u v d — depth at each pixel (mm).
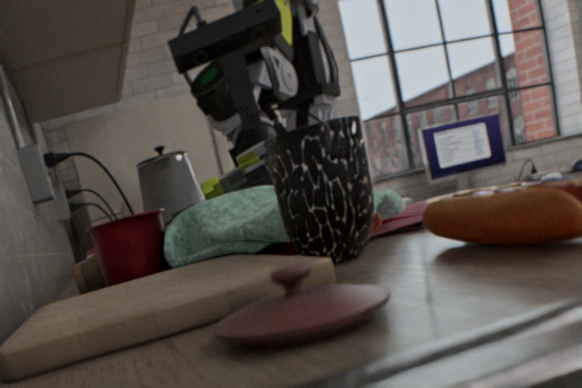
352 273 341
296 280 226
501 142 2777
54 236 1348
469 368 136
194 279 380
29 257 757
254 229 487
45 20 1079
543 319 152
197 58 570
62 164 2717
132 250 559
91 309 370
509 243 289
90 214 2058
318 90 752
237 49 574
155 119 2005
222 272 376
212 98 595
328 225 380
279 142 375
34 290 713
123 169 2034
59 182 2627
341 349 190
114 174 2034
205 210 547
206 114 620
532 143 3011
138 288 429
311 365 182
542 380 127
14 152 954
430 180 2770
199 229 546
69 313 385
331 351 191
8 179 767
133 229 553
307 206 380
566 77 3048
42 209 1216
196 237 555
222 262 458
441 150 2746
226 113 623
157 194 1182
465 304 203
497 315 180
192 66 581
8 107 1005
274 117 669
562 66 3047
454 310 200
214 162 2074
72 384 249
